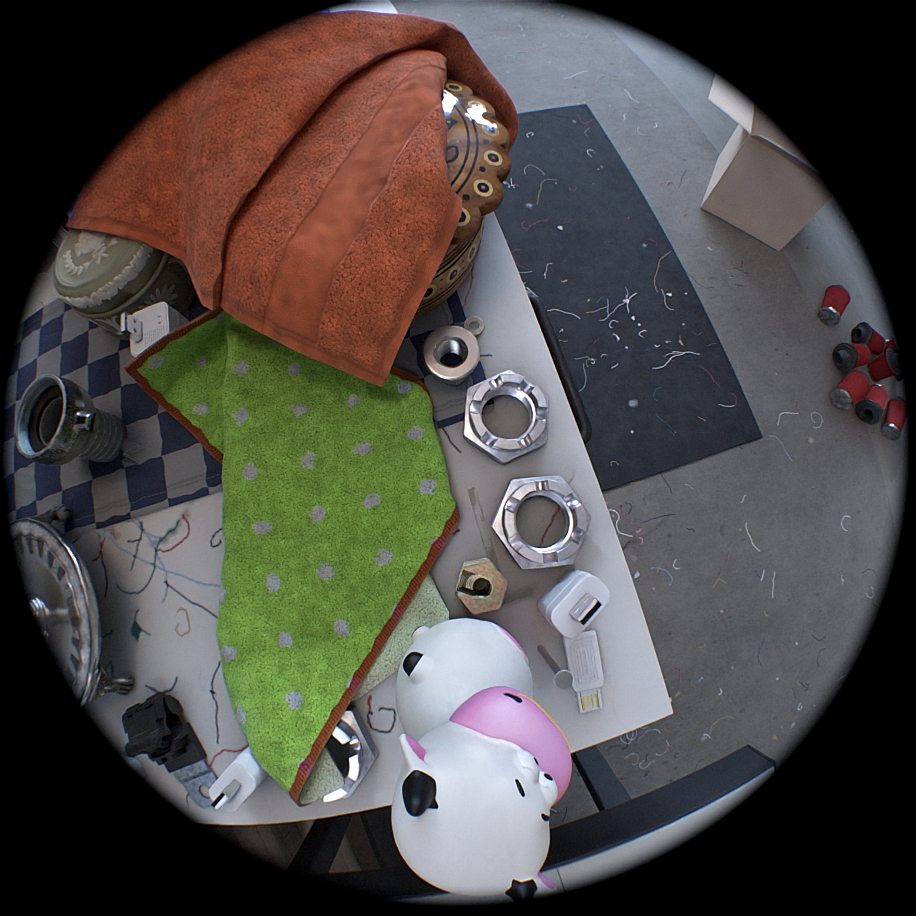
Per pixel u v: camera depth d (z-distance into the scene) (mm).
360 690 192
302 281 169
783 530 980
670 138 1275
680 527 988
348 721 183
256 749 164
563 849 219
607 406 1054
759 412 1051
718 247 1169
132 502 216
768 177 973
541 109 1302
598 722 190
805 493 1000
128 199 184
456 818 73
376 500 203
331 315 176
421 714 133
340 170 168
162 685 195
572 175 1224
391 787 184
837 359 1061
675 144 1268
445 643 154
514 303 240
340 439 212
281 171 171
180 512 216
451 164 177
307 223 167
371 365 193
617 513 998
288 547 202
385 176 162
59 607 176
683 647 925
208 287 178
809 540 973
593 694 191
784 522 985
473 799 75
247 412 205
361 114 169
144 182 183
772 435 1037
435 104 160
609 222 1182
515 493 197
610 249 1160
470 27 1435
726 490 1006
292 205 168
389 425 214
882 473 1006
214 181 162
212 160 162
